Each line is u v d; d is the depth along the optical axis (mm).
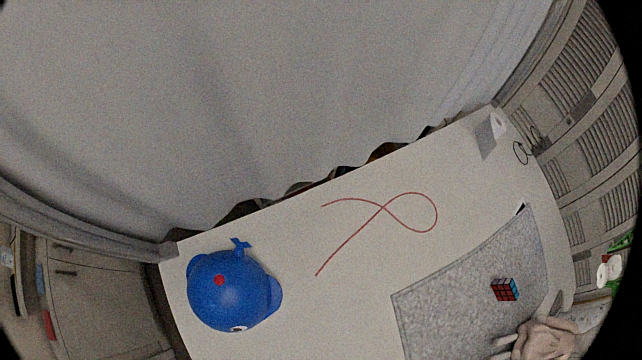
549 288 194
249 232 336
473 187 365
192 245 322
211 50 103
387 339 241
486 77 348
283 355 236
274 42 125
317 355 235
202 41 96
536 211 316
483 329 209
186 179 213
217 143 198
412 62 178
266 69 140
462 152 409
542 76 458
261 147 210
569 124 361
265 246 325
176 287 283
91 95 80
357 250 320
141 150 142
